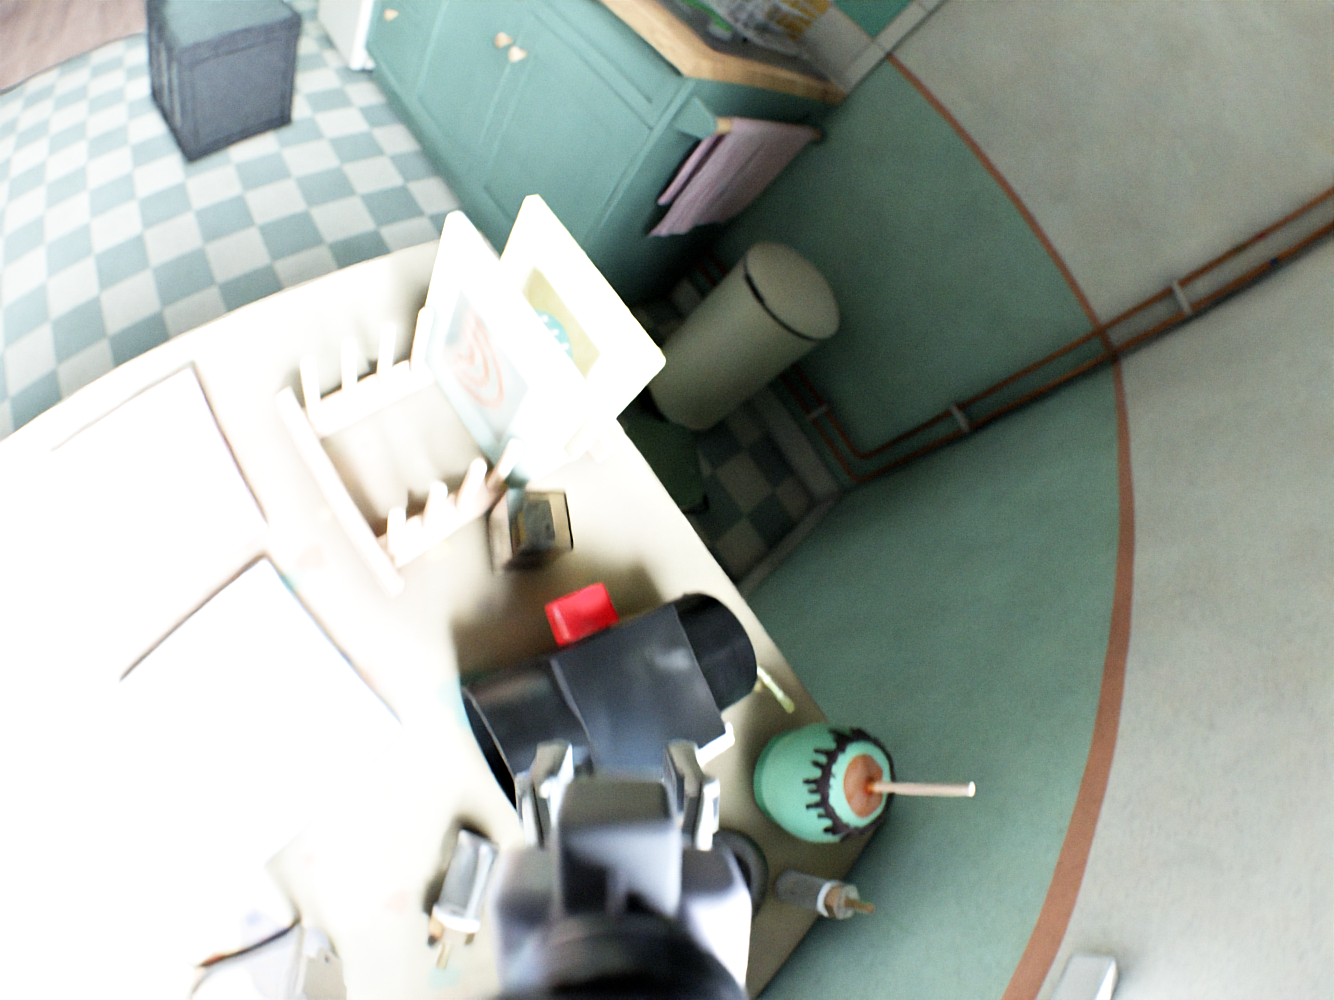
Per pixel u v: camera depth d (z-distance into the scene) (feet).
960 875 0.965
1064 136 2.579
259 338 0.902
